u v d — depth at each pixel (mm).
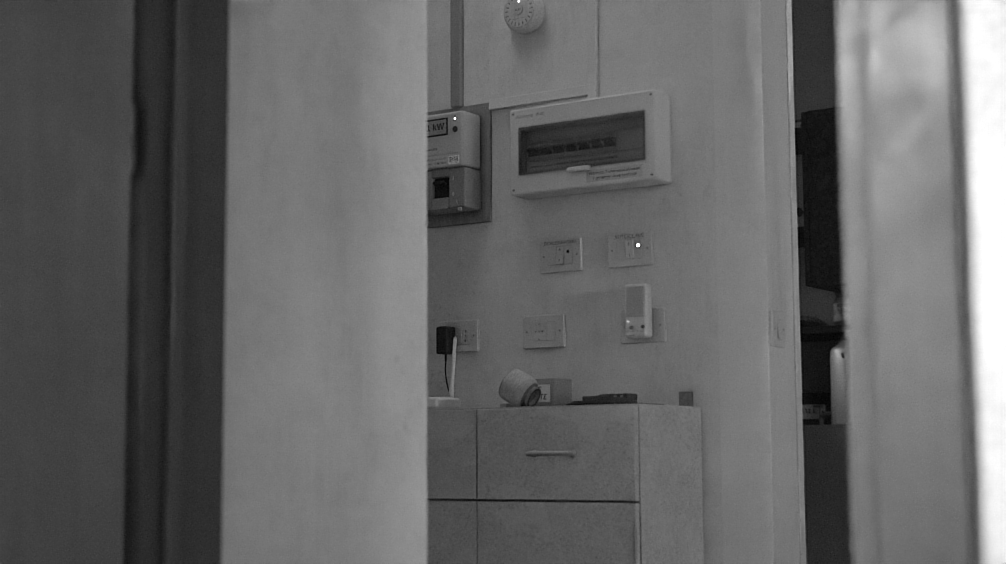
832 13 5727
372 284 2159
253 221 1969
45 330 1607
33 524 1580
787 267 3593
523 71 3907
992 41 1232
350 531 2085
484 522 3467
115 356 1662
